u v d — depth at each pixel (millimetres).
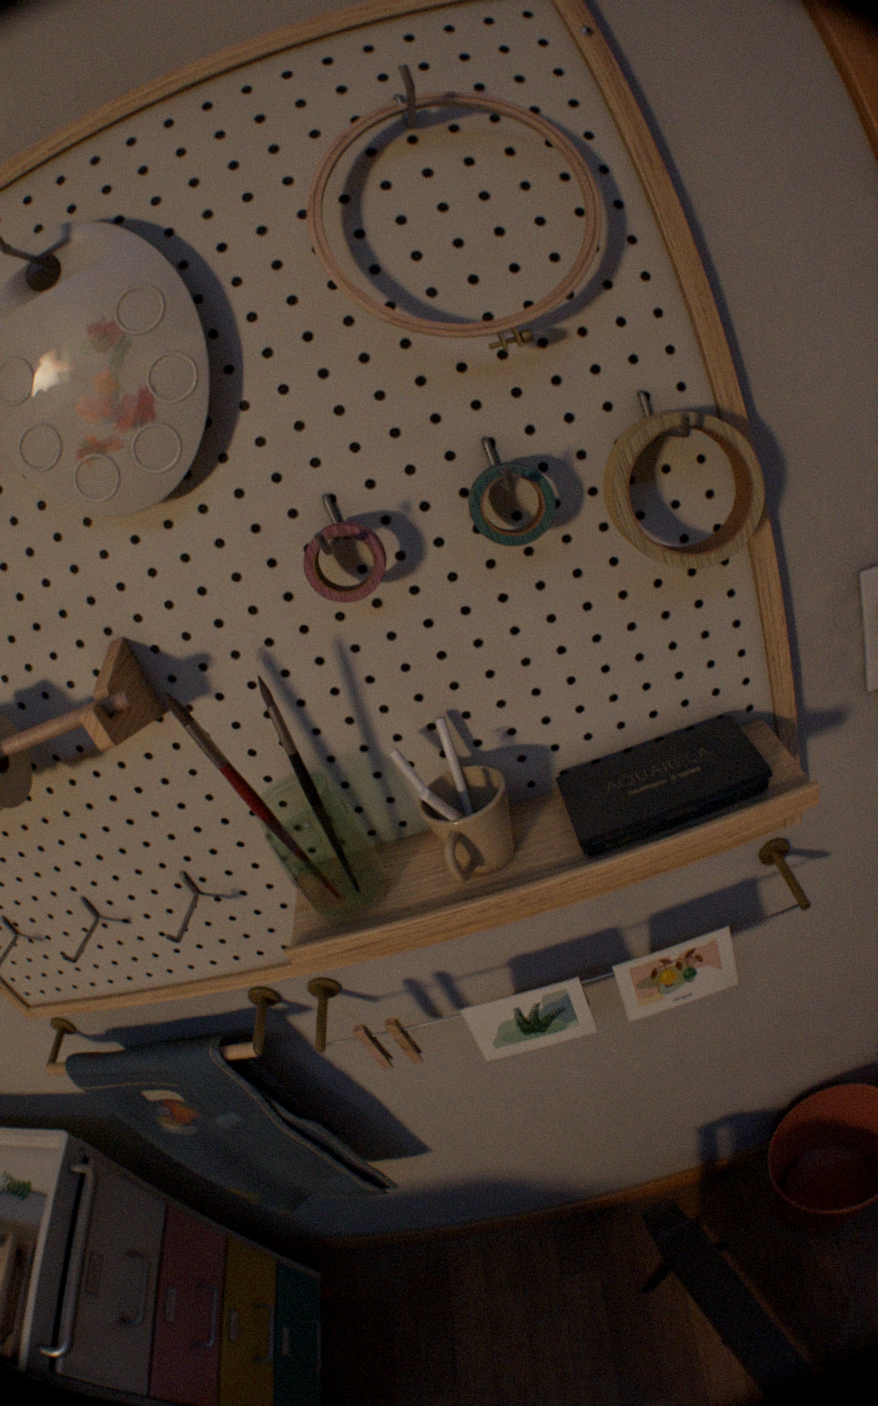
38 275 351
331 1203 1008
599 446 429
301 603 470
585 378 408
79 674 485
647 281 378
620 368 405
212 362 392
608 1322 845
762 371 427
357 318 386
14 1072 797
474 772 507
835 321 406
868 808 619
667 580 473
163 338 360
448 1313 951
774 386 432
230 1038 662
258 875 580
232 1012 709
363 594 427
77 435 382
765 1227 904
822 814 617
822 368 424
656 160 332
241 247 359
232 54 287
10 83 289
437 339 394
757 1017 778
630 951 686
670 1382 684
